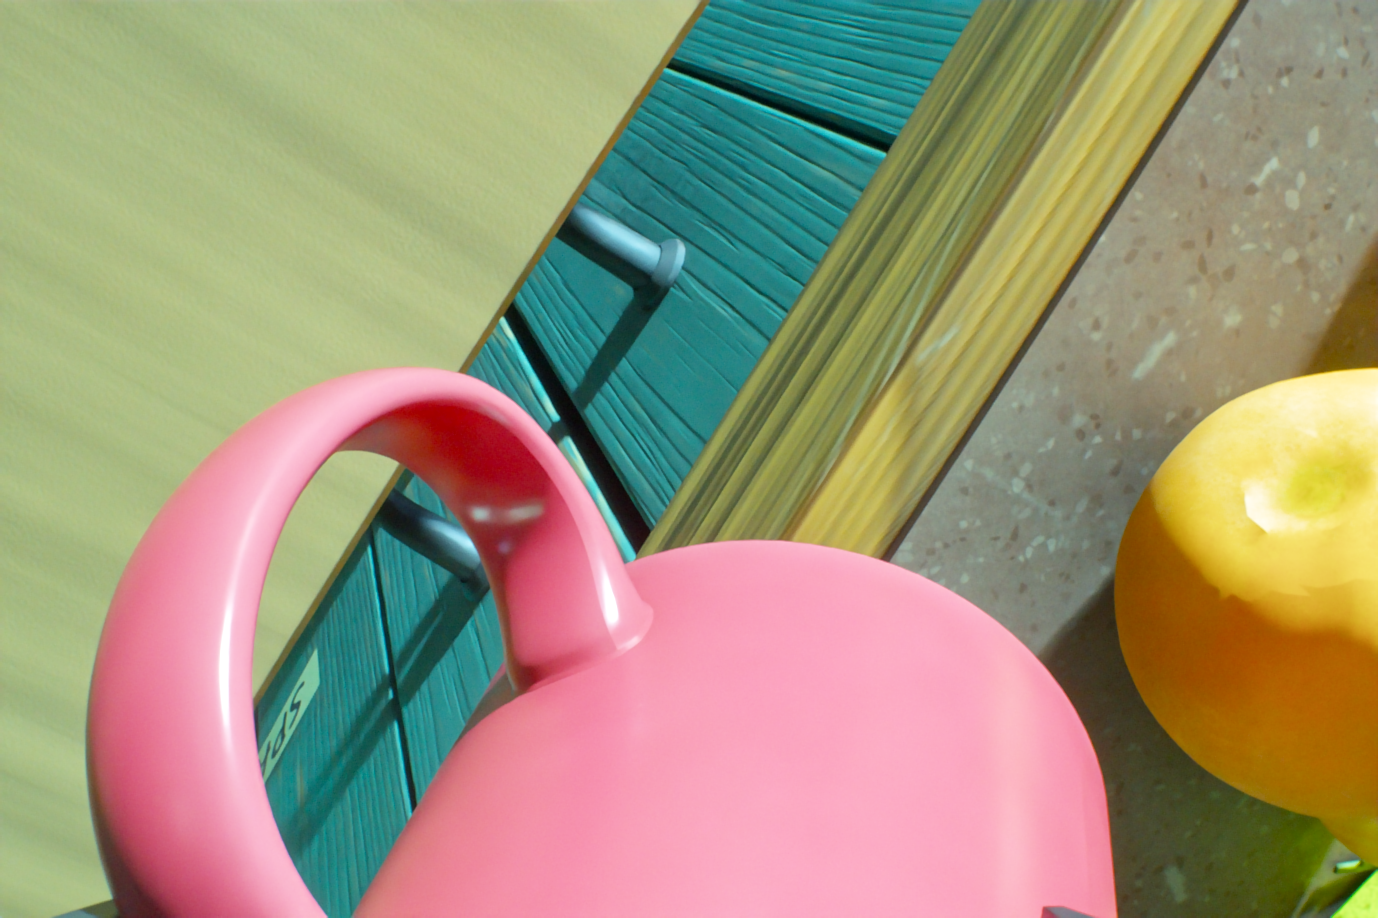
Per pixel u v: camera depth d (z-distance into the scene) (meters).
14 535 0.189
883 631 0.144
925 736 0.131
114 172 0.175
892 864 0.113
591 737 0.128
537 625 0.145
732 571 0.154
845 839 0.114
